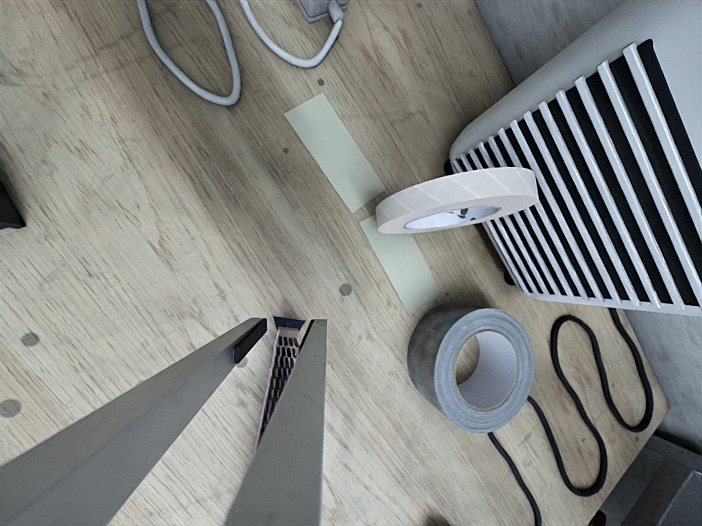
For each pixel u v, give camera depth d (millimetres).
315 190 252
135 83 212
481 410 241
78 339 198
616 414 358
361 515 258
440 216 255
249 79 237
